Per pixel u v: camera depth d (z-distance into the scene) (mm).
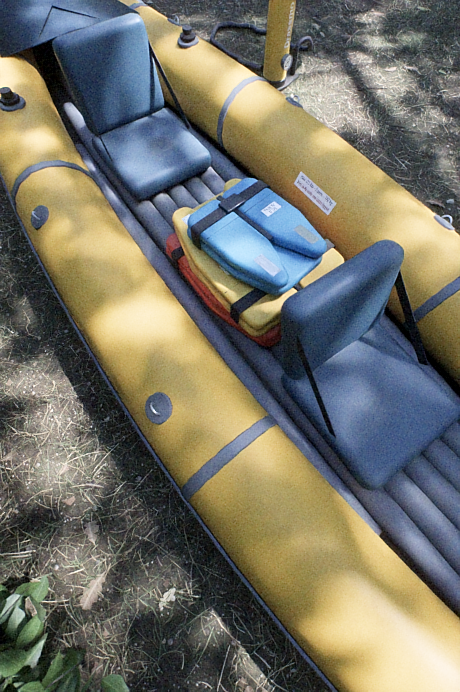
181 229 898
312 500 601
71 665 520
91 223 854
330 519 589
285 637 721
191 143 1137
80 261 800
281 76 1452
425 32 1713
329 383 795
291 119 1019
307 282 846
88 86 1038
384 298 741
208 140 1347
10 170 959
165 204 1118
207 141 1262
